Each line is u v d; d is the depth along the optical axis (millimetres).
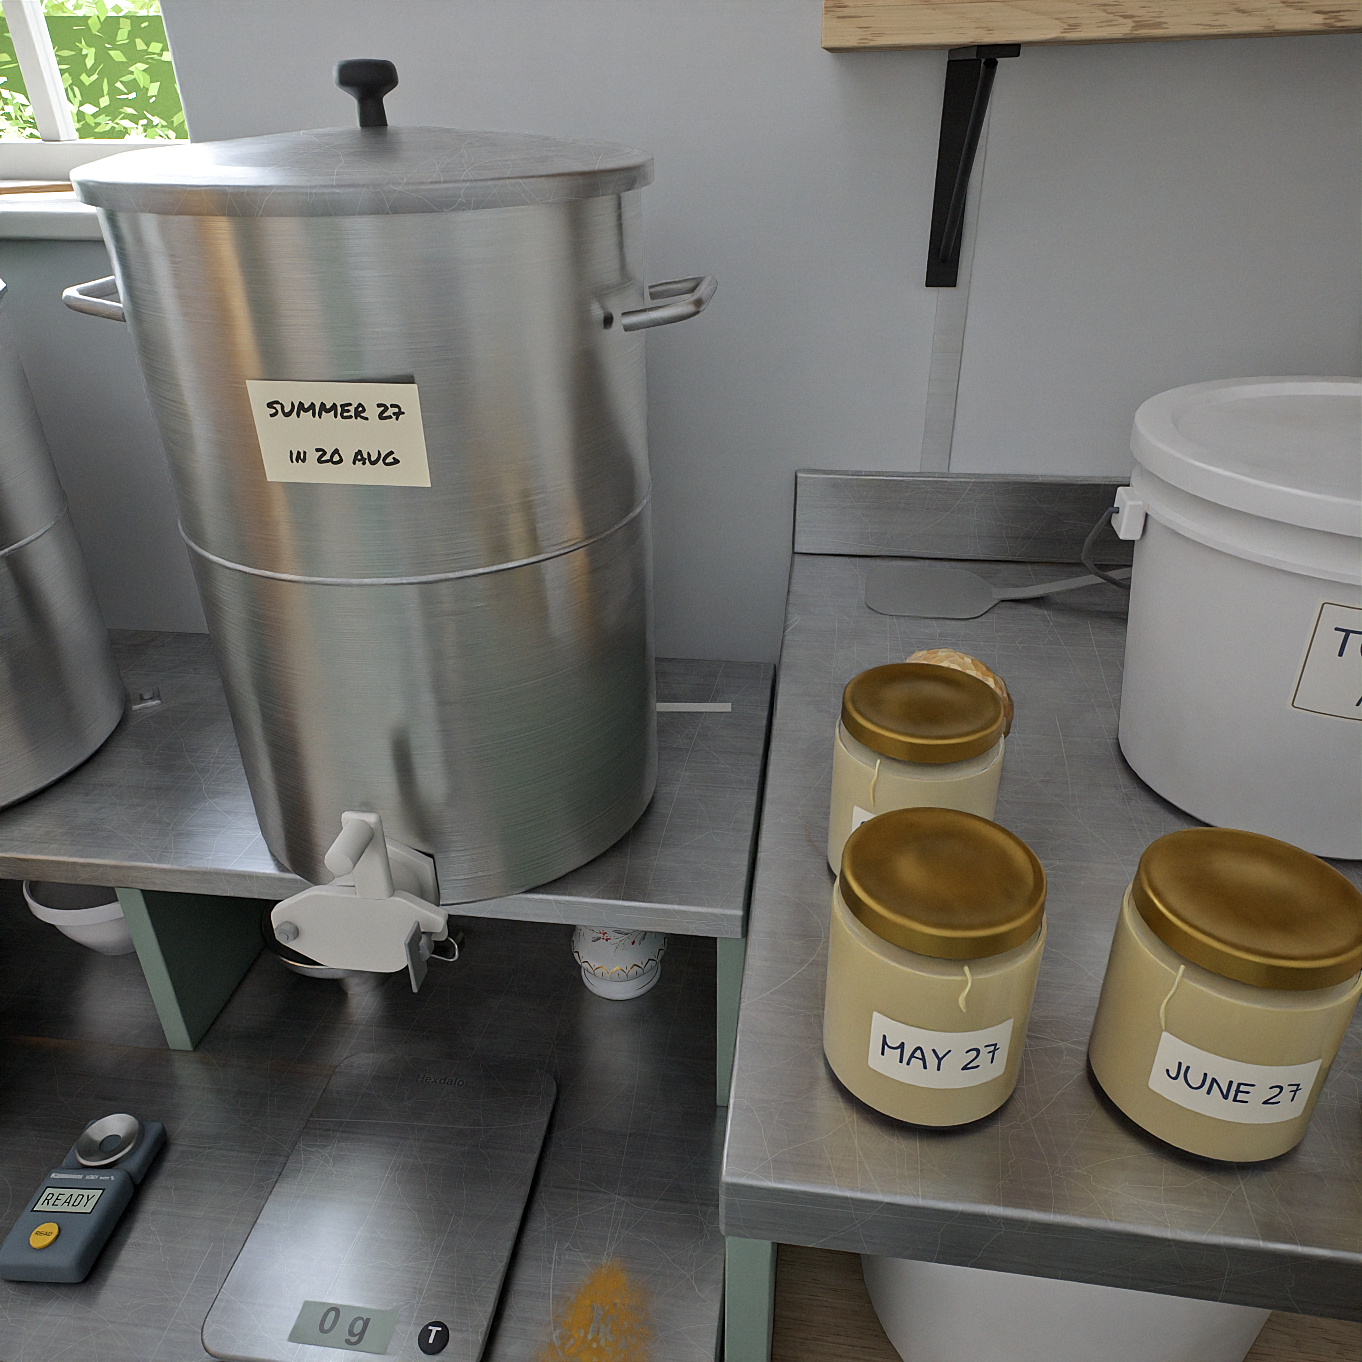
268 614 589
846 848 401
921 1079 392
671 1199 726
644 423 647
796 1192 390
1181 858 394
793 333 826
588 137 780
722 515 906
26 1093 814
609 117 772
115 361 917
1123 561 860
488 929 957
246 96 800
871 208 776
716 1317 658
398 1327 639
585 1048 838
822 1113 416
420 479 528
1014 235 772
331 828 655
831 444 864
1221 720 532
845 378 837
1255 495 467
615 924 696
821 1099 421
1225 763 541
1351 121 713
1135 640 582
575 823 685
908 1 528
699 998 881
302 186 466
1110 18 520
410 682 595
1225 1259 374
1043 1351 566
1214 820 560
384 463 527
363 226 482
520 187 494
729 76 749
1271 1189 386
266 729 641
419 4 755
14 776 777
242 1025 866
